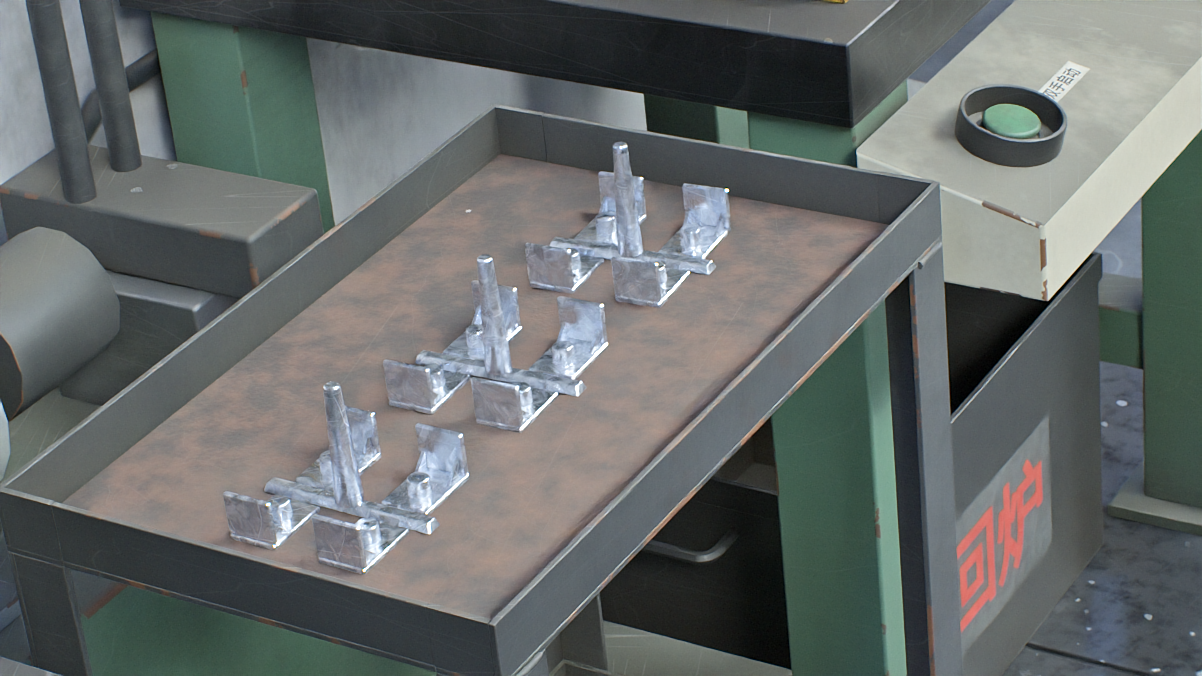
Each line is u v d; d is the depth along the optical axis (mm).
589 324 1804
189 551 1613
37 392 2012
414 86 2697
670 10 2038
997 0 3894
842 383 2125
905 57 2042
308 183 2379
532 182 2004
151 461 1749
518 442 1728
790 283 1855
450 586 1611
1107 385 3074
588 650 2228
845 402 2132
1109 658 2685
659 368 1783
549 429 1737
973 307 2783
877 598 2202
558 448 1718
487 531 1652
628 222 1881
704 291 1856
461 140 2003
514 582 1608
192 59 2303
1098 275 2692
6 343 1979
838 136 2028
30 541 1680
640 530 1630
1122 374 3089
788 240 1902
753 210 1940
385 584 1618
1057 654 2706
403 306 1877
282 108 2332
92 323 2037
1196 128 2160
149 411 1774
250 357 1841
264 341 1858
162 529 1686
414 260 1927
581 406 1755
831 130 2029
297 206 2095
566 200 1977
